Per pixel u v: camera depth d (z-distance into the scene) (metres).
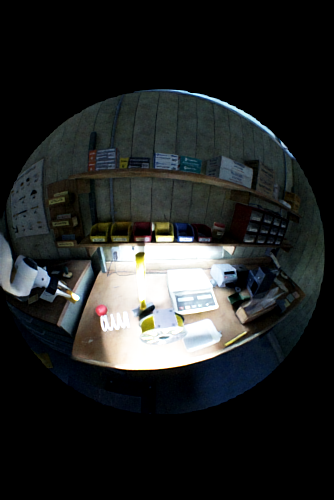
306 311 0.519
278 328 0.895
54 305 0.441
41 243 0.732
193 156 0.609
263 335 0.998
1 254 0.087
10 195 0.383
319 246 0.456
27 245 0.701
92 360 0.336
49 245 0.758
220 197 0.765
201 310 0.611
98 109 0.312
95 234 0.634
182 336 0.432
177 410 0.393
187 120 0.464
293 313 0.730
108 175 0.489
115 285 0.769
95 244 0.578
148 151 0.570
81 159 0.517
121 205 0.719
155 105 0.378
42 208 0.587
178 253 0.960
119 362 0.357
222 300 0.696
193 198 0.754
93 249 0.677
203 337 0.484
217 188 0.730
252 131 0.454
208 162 0.563
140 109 0.389
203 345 0.445
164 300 0.693
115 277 0.840
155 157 0.457
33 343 0.610
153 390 0.642
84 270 0.729
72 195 0.596
